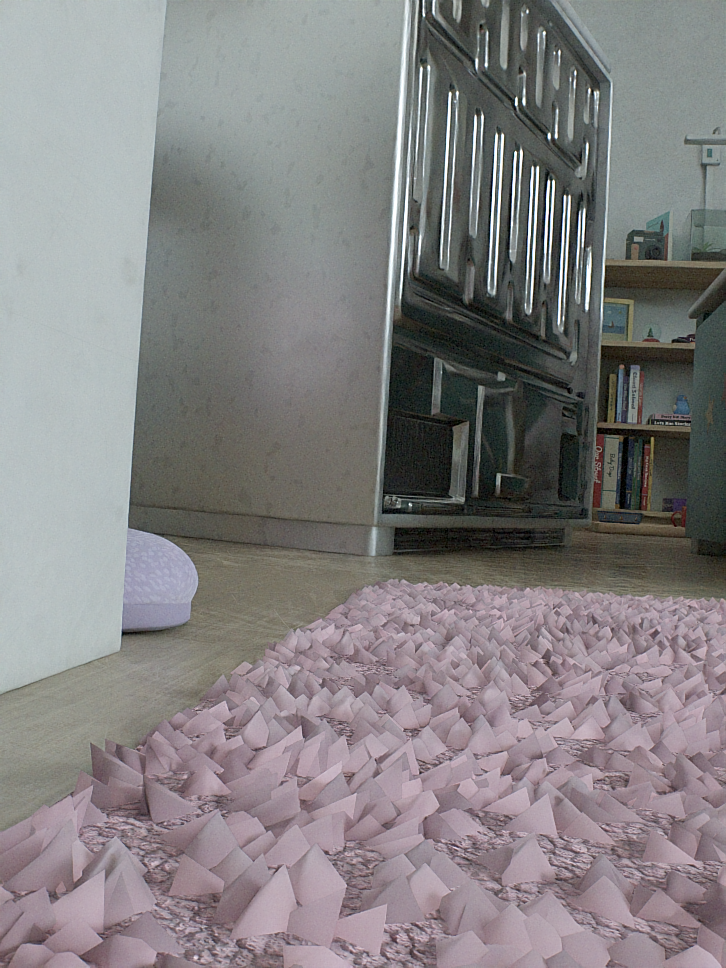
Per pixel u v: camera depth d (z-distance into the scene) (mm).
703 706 270
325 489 1024
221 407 1118
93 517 333
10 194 266
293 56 1079
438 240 1096
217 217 1136
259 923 130
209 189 1147
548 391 1441
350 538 1040
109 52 320
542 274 1382
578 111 1491
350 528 1041
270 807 177
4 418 271
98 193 321
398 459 1050
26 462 285
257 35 1114
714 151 3195
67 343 306
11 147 264
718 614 564
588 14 3317
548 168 1387
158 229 1196
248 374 1095
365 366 1001
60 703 274
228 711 253
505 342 1276
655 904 146
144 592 401
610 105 1610
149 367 1193
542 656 390
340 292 1024
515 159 1297
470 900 140
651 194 3263
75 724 252
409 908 138
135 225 353
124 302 348
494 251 1240
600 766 229
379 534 1037
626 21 3291
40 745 229
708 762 225
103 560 343
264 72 1104
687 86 3247
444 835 174
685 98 3248
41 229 284
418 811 173
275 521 1103
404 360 1052
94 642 339
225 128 1136
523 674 333
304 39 1071
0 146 259
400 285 1027
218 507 1113
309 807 185
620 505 3133
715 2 3234
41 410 292
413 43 1030
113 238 335
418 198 1057
